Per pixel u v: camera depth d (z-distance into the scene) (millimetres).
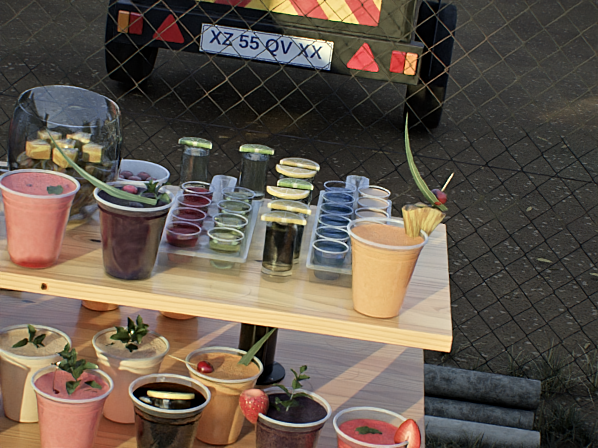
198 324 2176
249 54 6020
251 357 1865
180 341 2115
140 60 6557
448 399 4012
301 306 1771
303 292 1811
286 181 1934
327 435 1911
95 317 2155
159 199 1763
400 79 5995
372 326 1746
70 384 1743
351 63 5988
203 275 1822
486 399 4003
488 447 3881
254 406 1725
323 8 5960
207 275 1823
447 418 3923
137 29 6019
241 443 1864
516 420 3973
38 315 2138
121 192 1772
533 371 4342
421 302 1827
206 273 1829
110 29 6481
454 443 3875
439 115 6516
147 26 6034
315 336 2187
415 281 1888
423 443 1922
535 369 4366
